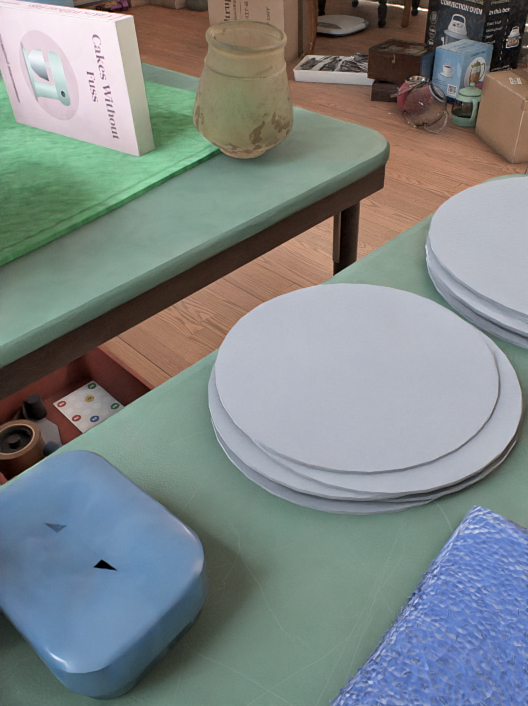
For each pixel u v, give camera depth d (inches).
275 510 10.30
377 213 75.65
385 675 7.82
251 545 9.82
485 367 11.94
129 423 11.98
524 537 9.11
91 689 7.48
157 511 8.76
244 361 12.41
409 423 10.92
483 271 14.45
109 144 22.00
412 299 13.74
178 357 56.63
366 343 12.65
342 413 11.19
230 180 20.09
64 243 17.46
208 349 57.30
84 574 8.19
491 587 8.57
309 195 19.40
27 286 15.86
